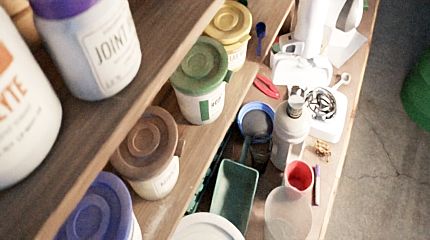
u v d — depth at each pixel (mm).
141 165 579
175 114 808
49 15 285
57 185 308
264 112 1236
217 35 781
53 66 417
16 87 269
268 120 1210
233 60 842
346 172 2045
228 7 859
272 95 1275
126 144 609
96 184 549
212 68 705
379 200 1913
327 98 1201
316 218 976
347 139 1139
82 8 289
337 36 1396
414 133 2184
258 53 915
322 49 1246
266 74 1363
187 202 668
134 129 625
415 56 2646
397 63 2609
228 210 1007
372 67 2598
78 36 298
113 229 500
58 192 304
